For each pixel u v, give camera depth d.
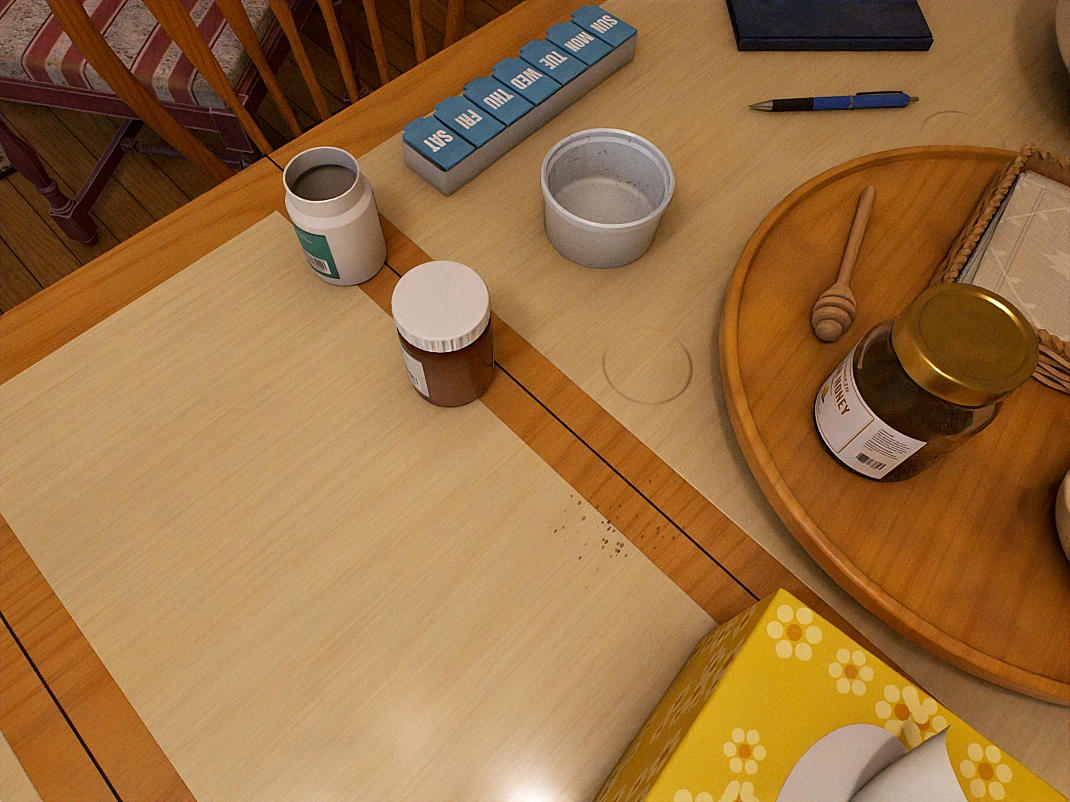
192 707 0.358
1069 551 0.340
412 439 0.429
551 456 0.426
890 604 0.346
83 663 0.366
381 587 0.387
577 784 0.346
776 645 0.257
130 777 0.343
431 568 0.393
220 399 0.438
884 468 0.363
